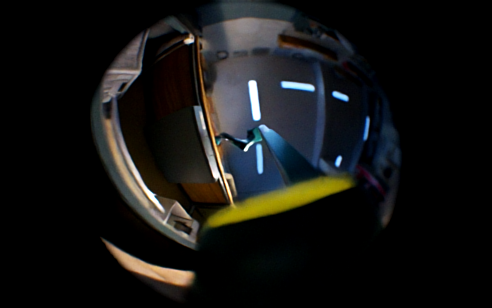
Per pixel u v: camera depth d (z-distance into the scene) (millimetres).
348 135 2665
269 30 604
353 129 2454
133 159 455
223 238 89
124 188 107
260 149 3277
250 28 594
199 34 321
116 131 98
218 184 939
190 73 434
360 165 2569
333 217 52
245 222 95
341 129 2619
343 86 1649
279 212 87
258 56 1782
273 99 2522
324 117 2206
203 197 1075
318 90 2018
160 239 478
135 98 380
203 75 1280
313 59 1217
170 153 613
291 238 57
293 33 520
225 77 2248
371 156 1990
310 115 2614
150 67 316
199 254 87
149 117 576
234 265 52
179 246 609
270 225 78
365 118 1686
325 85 1651
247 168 3788
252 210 106
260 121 2895
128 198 111
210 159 667
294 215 76
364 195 51
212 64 1989
